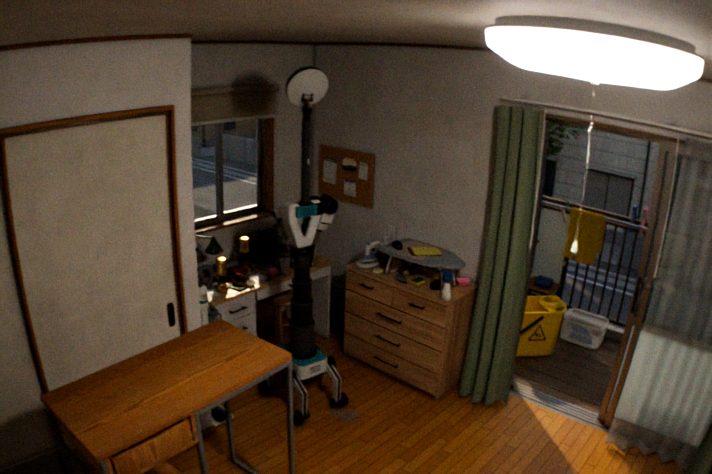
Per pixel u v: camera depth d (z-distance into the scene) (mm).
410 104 3801
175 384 2125
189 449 3087
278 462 3040
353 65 4078
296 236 3214
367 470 2999
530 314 4094
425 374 3686
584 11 857
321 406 3611
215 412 3398
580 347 4373
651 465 2840
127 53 2273
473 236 3685
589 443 3138
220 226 4089
